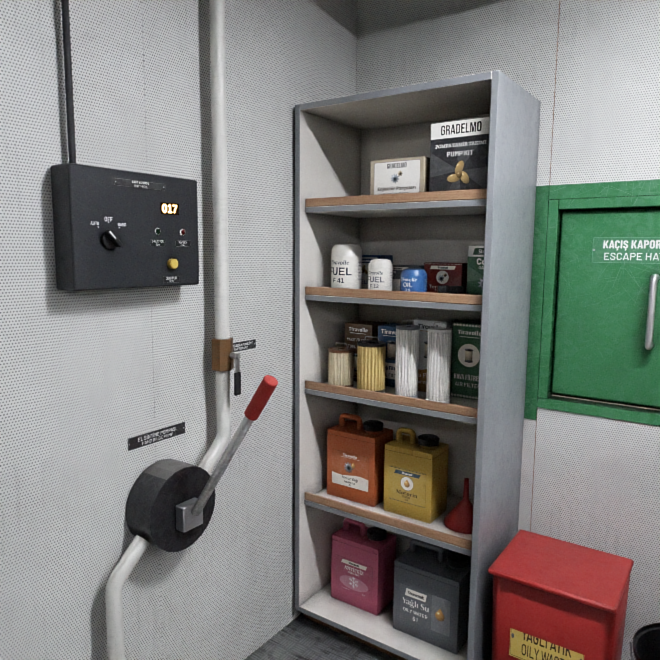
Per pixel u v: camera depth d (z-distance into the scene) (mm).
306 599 1928
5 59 1056
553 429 1722
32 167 1111
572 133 1611
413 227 1898
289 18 1675
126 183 1200
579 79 1587
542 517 1768
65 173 1104
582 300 1654
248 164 1587
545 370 1714
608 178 1572
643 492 1602
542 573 1494
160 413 1410
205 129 1453
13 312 1104
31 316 1133
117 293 1286
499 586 1517
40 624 1201
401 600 1760
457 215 1809
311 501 1854
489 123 1439
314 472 1906
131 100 1275
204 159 1459
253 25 1560
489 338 1458
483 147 1453
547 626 1456
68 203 1109
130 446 1346
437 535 1609
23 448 1141
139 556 1310
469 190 1458
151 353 1374
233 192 1550
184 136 1402
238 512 1669
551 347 1712
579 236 1642
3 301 1088
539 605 1461
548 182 1660
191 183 1341
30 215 1116
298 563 1878
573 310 1671
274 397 1759
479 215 1770
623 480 1628
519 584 1484
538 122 1642
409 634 1757
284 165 1710
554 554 1589
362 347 1750
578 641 1416
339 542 1904
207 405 1535
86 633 1292
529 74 1659
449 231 1829
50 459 1189
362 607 1878
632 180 1540
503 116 1411
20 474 1141
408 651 1686
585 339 1661
